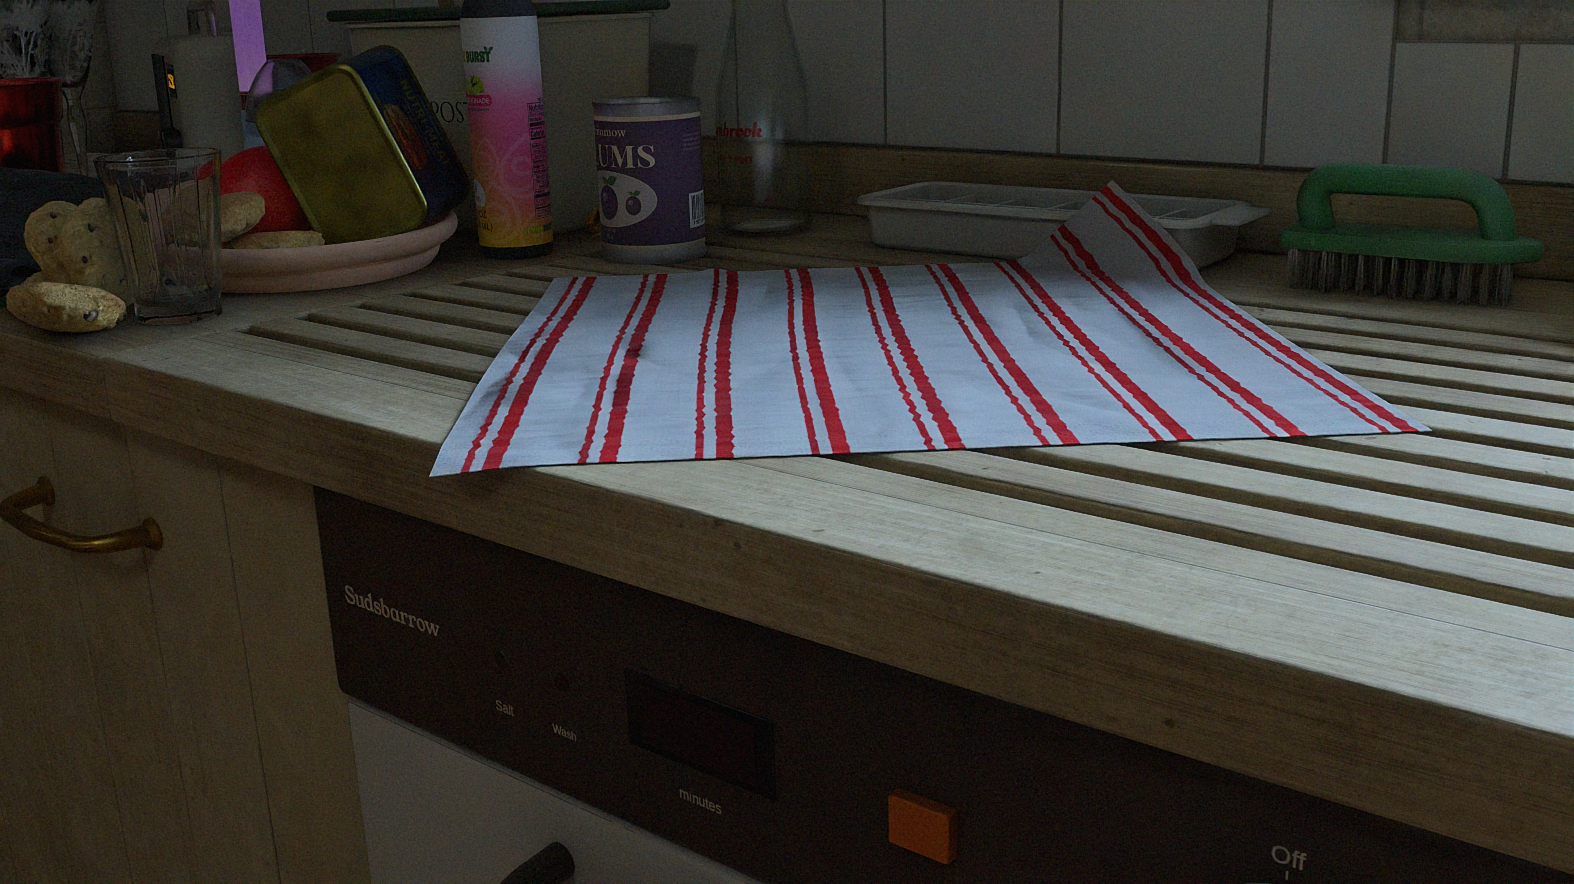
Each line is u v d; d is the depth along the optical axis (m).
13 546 1.039
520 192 1.041
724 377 0.713
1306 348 0.741
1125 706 0.438
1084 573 0.468
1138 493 0.539
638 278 0.967
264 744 0.866
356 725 0.775
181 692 0.921
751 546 0.521
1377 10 0.921
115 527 0.924
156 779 0.978
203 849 0.958
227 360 0.785
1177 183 1.023
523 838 0.702
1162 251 0.920
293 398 0.704
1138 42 1.027
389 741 0.758
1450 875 0.409
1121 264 0.938
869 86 1.178
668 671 0.599
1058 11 1.060
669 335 0.803
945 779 0.519
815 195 1.226
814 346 0.769
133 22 1.862
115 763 1.016
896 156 1.166
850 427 0.627
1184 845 0.462
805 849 0.573
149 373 0.772
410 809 0.761
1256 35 0.973
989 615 0.462
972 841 0.518
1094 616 0.438
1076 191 1.050
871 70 1.173
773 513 0.530
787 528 0.515
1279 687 0.404
